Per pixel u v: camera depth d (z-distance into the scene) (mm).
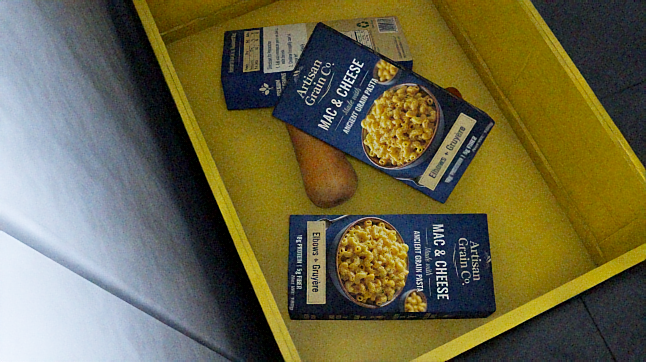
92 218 231
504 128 751
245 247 538
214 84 777
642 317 1012
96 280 218
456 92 727
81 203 224
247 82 689
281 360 997
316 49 632
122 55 584
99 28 487
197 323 382
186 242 497
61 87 266
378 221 663
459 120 652
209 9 780
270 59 701
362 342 666
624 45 1192
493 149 742
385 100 646
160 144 609
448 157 665
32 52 239
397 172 671
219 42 798
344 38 631
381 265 645
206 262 592
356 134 659
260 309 1025
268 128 755
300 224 664
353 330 671
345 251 651
